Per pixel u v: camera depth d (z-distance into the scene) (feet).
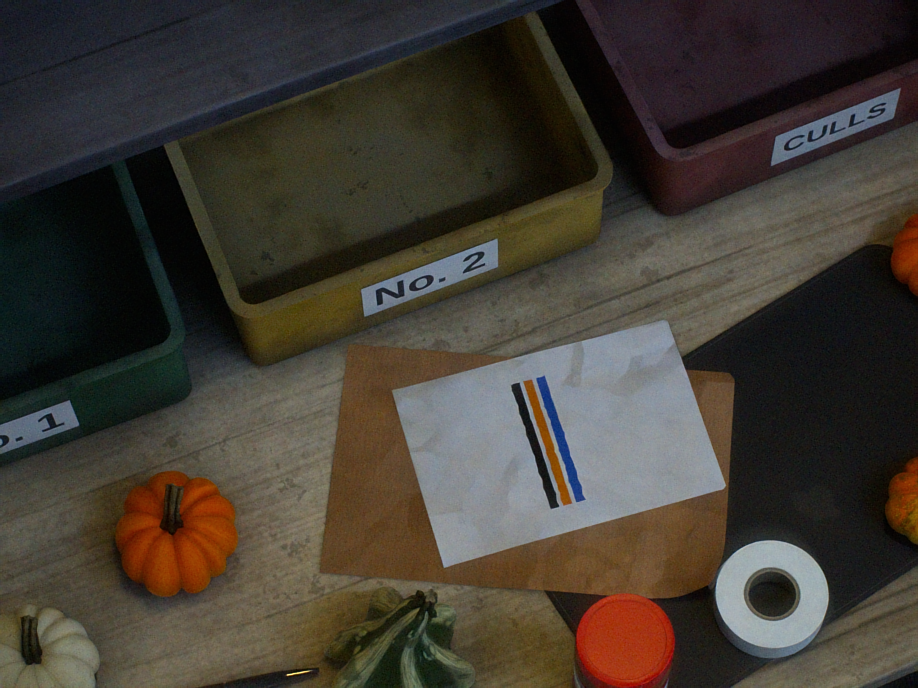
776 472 6.547
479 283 6.781
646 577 6.422
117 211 6.928
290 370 6.722
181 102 5.251
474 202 6.913
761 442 6.585
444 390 6.674
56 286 6.833
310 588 6.449
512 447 6.593
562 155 6.927
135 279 6.836
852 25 7.137
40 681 6.180
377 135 7.015
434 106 7.051
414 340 6.752
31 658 6.212
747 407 6.631
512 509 6.512
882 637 6.349
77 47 5.320
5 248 6.889
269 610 6.425
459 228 6.879
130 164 7.014
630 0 7.191
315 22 5.330
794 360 6.687
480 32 7.150
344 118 7.042
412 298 6.694
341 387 6.696
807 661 6.327
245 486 6.578
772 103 7.029
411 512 6.530
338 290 6.489
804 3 7.174
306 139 7.015
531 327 6.760
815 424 6.604
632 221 6.893
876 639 6.347
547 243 6.733
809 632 6.264
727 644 6.344
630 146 6.909
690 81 7.067
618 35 7.140
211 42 5.315
